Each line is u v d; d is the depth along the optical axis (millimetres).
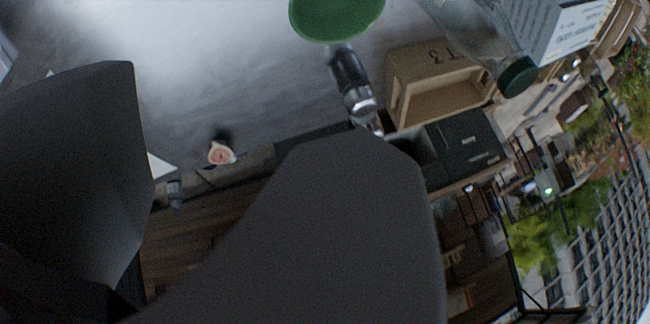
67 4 119
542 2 147
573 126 4213
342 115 442
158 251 2152
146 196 89
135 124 75
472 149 1551
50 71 159
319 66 325
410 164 50
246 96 334
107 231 63
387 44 319
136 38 197
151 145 351
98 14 151
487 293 1624
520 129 4107
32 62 132
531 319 1292
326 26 232
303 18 218
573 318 738
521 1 178
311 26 224
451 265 1788
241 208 2239
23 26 92
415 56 318
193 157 419
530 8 170
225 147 383
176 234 2208
